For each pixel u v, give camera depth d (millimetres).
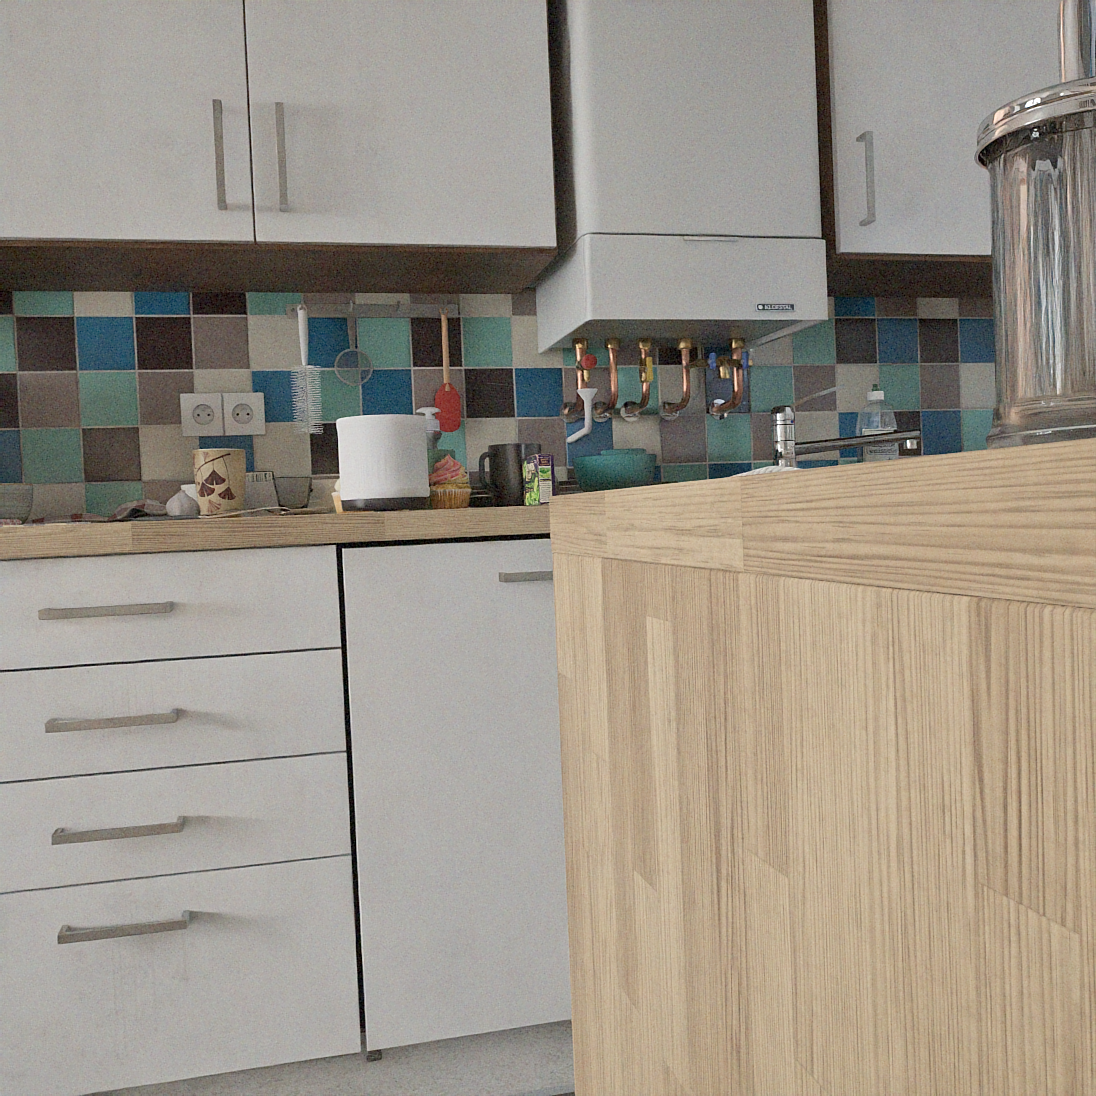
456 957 1519
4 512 1586
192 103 1650
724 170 1828
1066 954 264
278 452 2024
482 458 1588
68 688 1390
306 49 1689
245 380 2008
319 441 2042
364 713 1482
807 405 2282
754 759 442
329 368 2045
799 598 396
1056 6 2013
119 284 1895
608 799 656
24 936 1383
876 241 1932
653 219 1799
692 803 515
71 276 1820
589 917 714
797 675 400
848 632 362
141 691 1412
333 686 1471
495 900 1531
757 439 2256
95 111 1617
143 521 1391
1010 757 282
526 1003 1544
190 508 1668
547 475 1510
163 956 1424
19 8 1589
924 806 322
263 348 2014
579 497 687
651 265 1800
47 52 1599
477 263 1855
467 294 2105
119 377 1955
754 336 2108
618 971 652
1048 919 270
